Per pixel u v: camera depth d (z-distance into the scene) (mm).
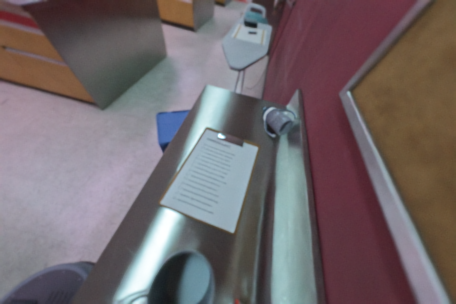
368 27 340
